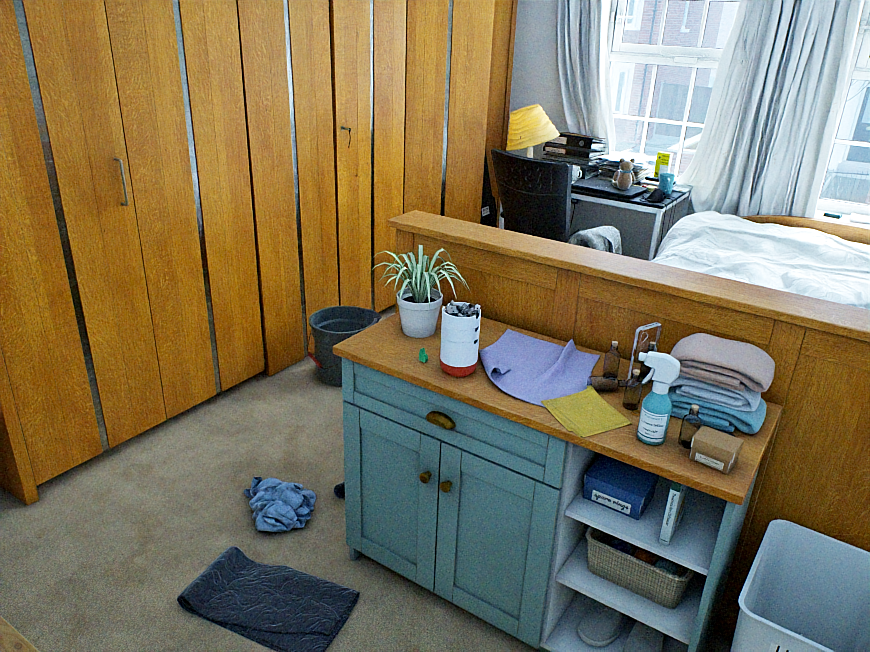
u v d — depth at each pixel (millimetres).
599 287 1945
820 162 3678
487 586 1968
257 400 3213
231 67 2745
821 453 1754
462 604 2044
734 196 4008
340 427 3033
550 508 1731
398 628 2069
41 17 2122
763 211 3915
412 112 3777
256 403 3189
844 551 1739
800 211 3893
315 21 3031
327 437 2960
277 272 3257
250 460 2795
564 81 4423
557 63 4462
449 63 3790
